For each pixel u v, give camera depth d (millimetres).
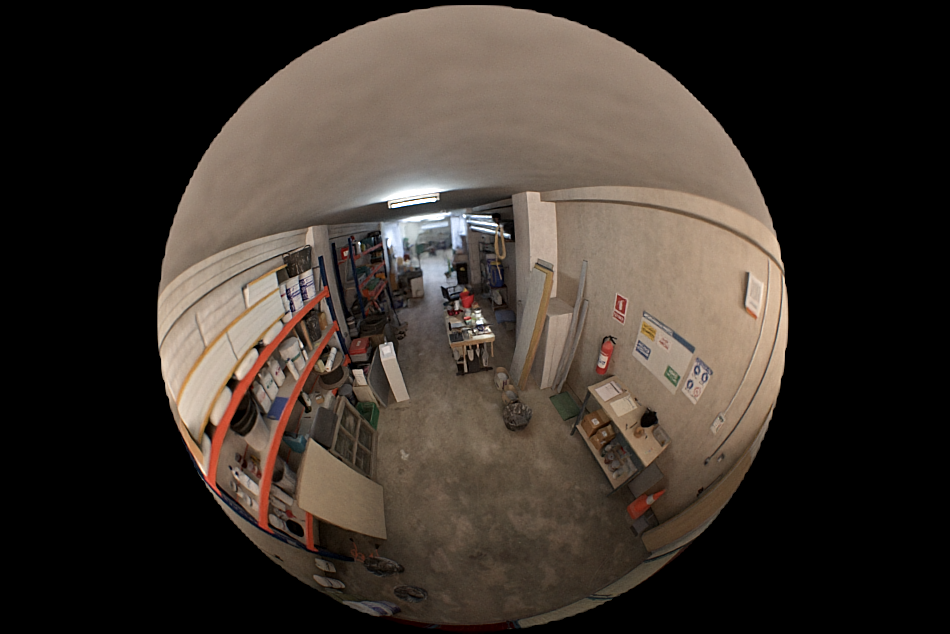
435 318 5971
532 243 2981
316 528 741
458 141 708
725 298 532
